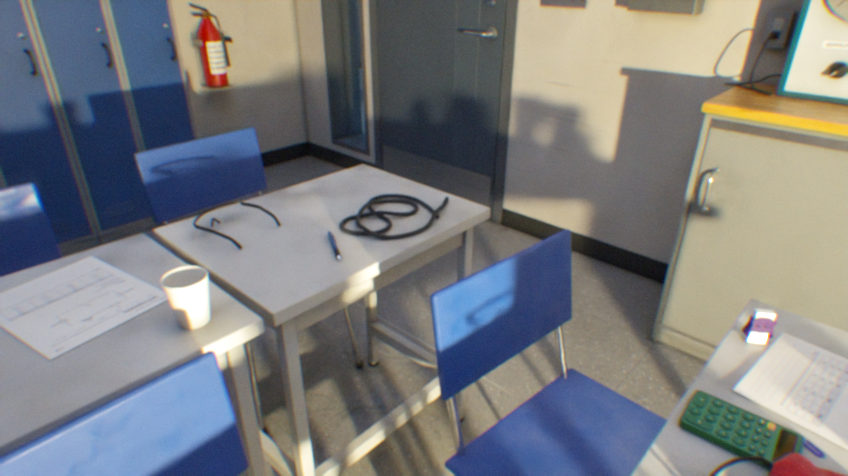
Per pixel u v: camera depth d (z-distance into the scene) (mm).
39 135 2402
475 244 2809
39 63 2323
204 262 1120
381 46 3186
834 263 1607
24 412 743
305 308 1014
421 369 1935
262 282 1053
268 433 1662
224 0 3261
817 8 1627
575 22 2356
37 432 719
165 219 1657
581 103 2464
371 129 3509
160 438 734
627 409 1154
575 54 2405
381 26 3131
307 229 1265
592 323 2200
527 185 2822
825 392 797
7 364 830
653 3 2035
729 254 1804
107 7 2442
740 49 1974
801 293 1695
